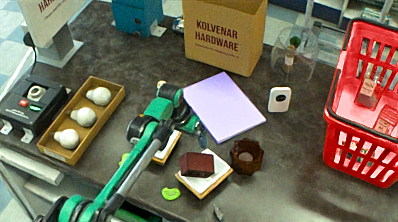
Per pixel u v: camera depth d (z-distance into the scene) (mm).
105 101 1299
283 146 1149
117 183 701
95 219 636
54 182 1308
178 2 2808
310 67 1261
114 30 1507
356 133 885
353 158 994
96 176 1225
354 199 1031
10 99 1353
